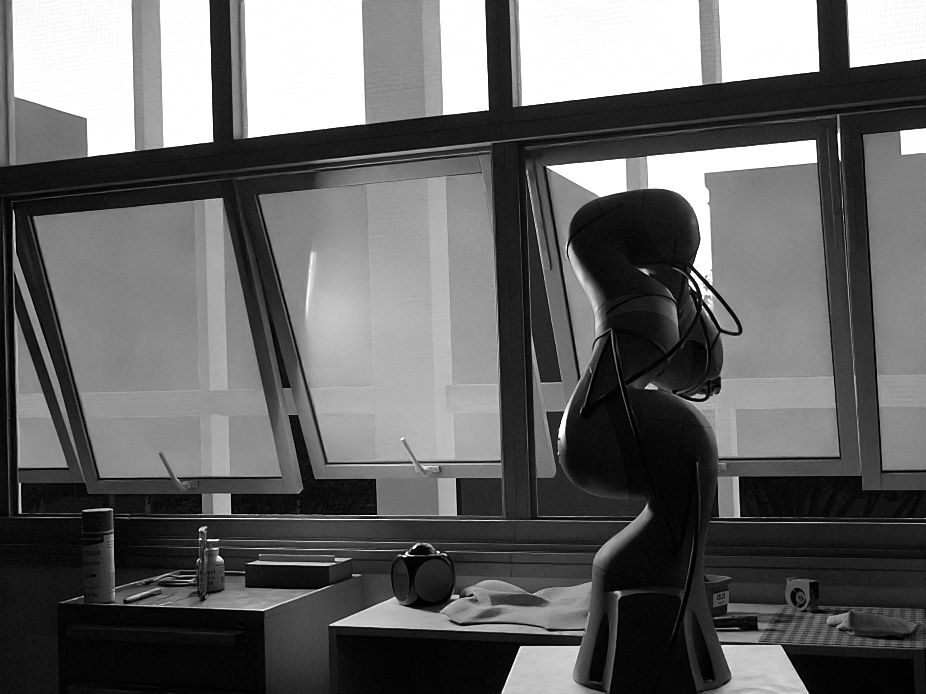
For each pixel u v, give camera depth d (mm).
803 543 2563
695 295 2269
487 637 2343
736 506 4032
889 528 2504
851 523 2531
